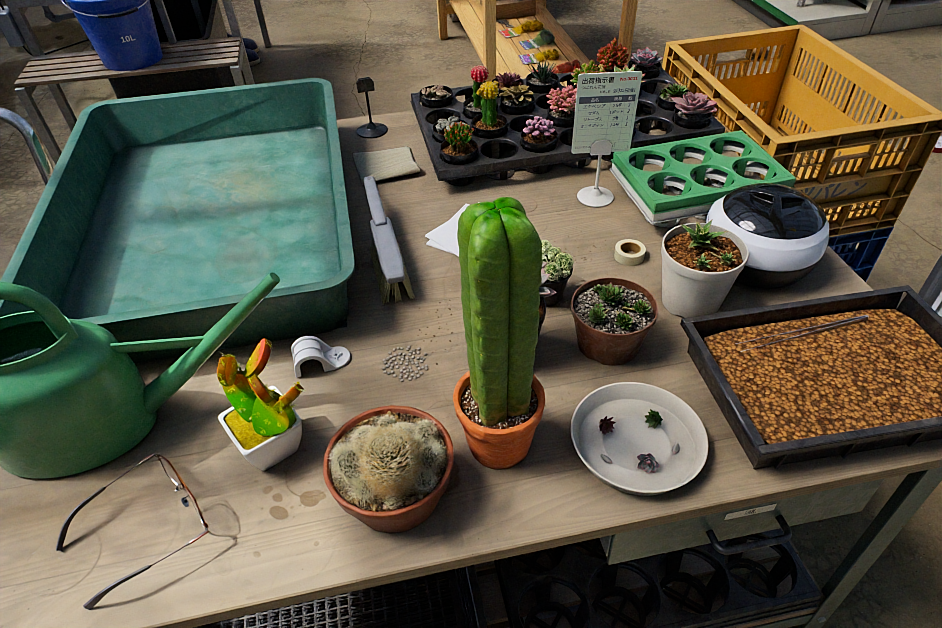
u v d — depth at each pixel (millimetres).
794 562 1194
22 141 3054
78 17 2354
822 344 913
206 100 1397
